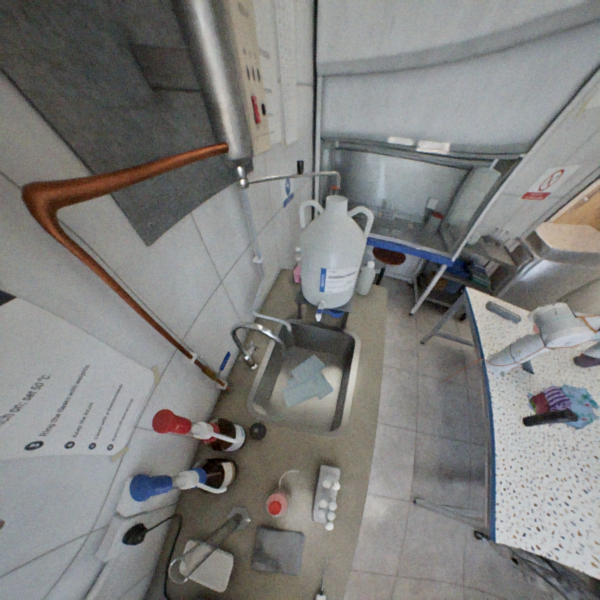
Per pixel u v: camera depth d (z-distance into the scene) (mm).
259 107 325
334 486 434
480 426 1490
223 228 475
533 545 550
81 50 171
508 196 1141
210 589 435
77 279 198
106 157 188
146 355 359
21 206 153
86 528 261
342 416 669
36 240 161
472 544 1091
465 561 1046
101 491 285
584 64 589
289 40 473
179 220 326
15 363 165
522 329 1037
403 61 597
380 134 771
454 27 550
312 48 612
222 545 496
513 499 622
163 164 192
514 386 854
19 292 159
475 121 673
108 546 286
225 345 671
